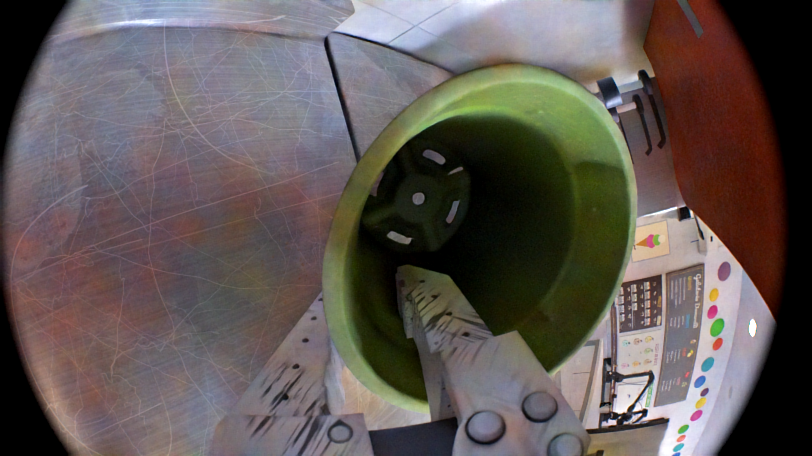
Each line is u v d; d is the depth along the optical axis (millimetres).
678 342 2569
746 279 1637
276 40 232
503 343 56
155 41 143
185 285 152
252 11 192
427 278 102
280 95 229
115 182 124
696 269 2368
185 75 165
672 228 2593
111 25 106
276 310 196
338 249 69
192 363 142
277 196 214
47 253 80
